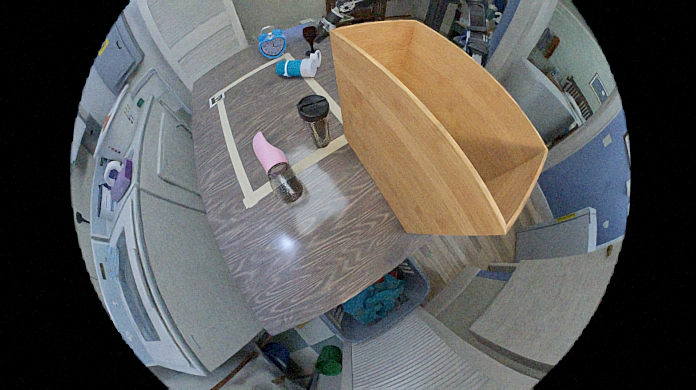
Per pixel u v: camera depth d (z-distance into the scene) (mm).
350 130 390
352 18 1896
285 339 829
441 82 269
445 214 189
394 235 392
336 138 480
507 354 157
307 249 378
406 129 182
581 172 507
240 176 438
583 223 327
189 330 207
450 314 688
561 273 196
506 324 267
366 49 253
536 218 1125
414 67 306
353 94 262
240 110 525
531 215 1141
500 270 870
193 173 753
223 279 571
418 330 586
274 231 390
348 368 483
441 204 189
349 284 351
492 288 611
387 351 529
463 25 1711
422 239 387
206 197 413
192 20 421
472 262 1038
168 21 283
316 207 413
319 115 329
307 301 332
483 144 250
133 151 329
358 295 823
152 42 324
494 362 147
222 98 555
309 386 465
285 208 411
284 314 316
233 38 757
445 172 155
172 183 542
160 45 355
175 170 584
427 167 182
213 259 597
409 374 316
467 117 257
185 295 305
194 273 423
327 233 392
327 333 872
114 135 215
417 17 2538
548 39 1039
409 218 322
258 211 406
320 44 668
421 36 241
